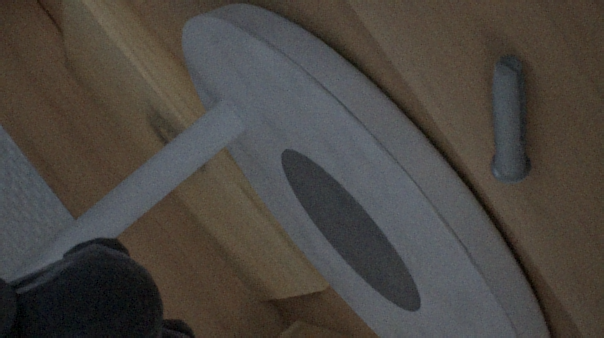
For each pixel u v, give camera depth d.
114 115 0.659
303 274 0.520
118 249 0.129
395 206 0.338
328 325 0.668
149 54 0.511
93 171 0.736
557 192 0.279
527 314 0.331
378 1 0.290
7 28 0.716
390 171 0.320
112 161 0.740
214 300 0.764
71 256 0.124
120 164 0.742
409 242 0.351
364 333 0.598
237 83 0.392
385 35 0.301
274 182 0.449
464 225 0.317
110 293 0.120
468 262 0.317
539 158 0.275
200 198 0.609
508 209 0.314
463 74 0.278
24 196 0.757
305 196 0.421
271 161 0.429
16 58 0.718
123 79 0.555
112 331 0.119
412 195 0.318
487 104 0.279
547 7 0.222
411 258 0.362
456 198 0.318
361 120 0.318
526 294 0.330
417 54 0.293
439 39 0.275
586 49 0.221
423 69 0.296
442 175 0.318
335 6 0.316
